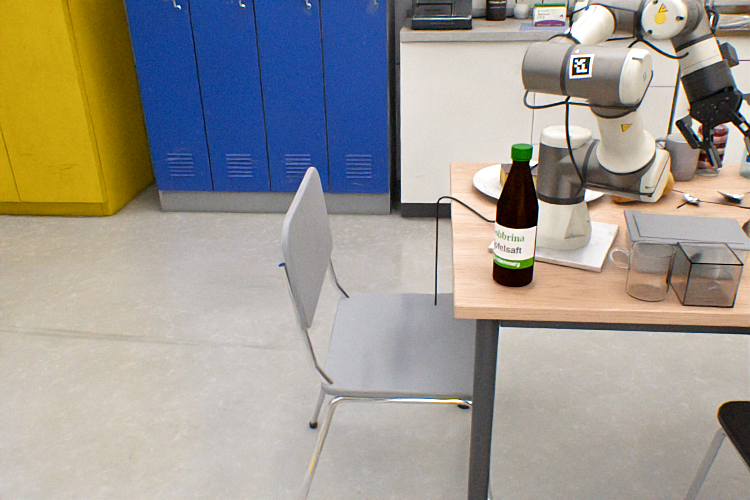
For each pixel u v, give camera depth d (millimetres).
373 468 1761
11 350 2314
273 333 2377
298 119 3179
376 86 3077
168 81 3159
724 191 1495
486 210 1423
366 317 1591
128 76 3586
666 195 1480
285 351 2271
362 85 3081
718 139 1538
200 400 2039
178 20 3033
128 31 3603
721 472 1721
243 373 2161
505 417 1935
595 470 1737
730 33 2748
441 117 3036
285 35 3017
